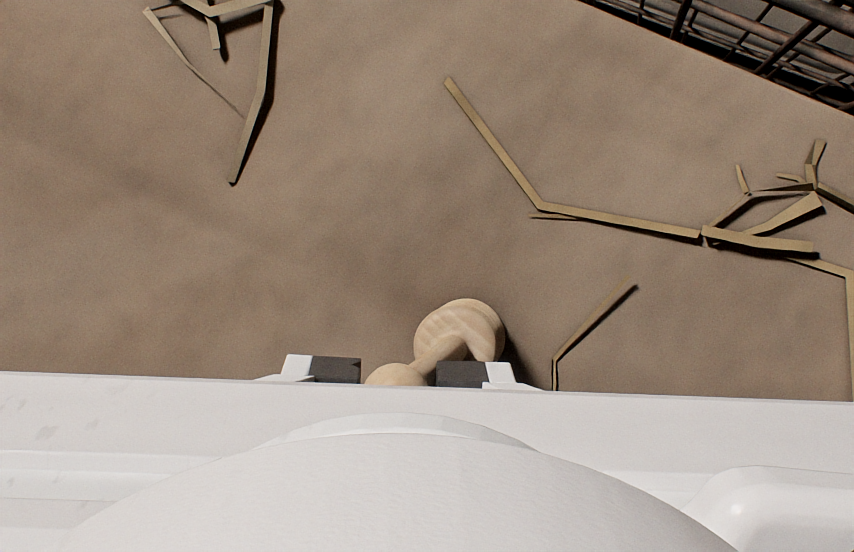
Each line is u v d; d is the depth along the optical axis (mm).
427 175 331
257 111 334
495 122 328
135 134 342
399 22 330
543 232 328
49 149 345
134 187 342
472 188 330
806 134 318
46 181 346
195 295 342
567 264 328
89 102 343
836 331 319
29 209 347
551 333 329
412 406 191
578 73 325
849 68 451
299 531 83
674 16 1052
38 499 151
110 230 344
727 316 323
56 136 345
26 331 349
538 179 328
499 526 85
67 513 147
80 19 342
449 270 332
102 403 186
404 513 85
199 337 342
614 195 325
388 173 333
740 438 184
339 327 337
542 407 193
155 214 342
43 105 345
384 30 331
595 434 183
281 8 334
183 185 341
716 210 322
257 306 340
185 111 339
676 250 324
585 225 327
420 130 331
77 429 176
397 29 330
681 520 100
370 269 335
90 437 173
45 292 348
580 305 328
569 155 326
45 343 348
